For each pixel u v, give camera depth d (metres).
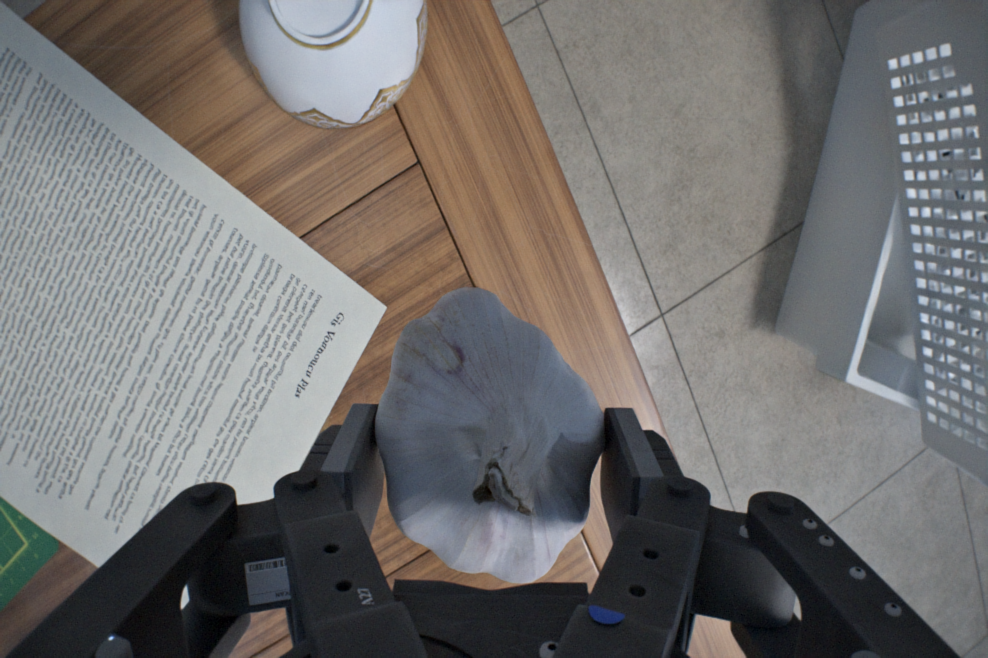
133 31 0.330
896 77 0.828
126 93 0.334
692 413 1.195
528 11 1.068
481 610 0.096
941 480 1.279
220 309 0.354
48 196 0.336
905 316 1.213
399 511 0.149
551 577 0.397
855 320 0.925
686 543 0.100
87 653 0.082
